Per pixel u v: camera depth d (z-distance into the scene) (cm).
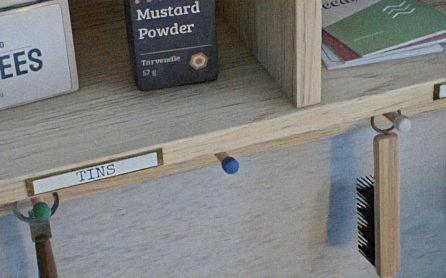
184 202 95.8
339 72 69.1
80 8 78.1
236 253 101.0
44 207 81.4
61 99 67.8
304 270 105.1
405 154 101.9
